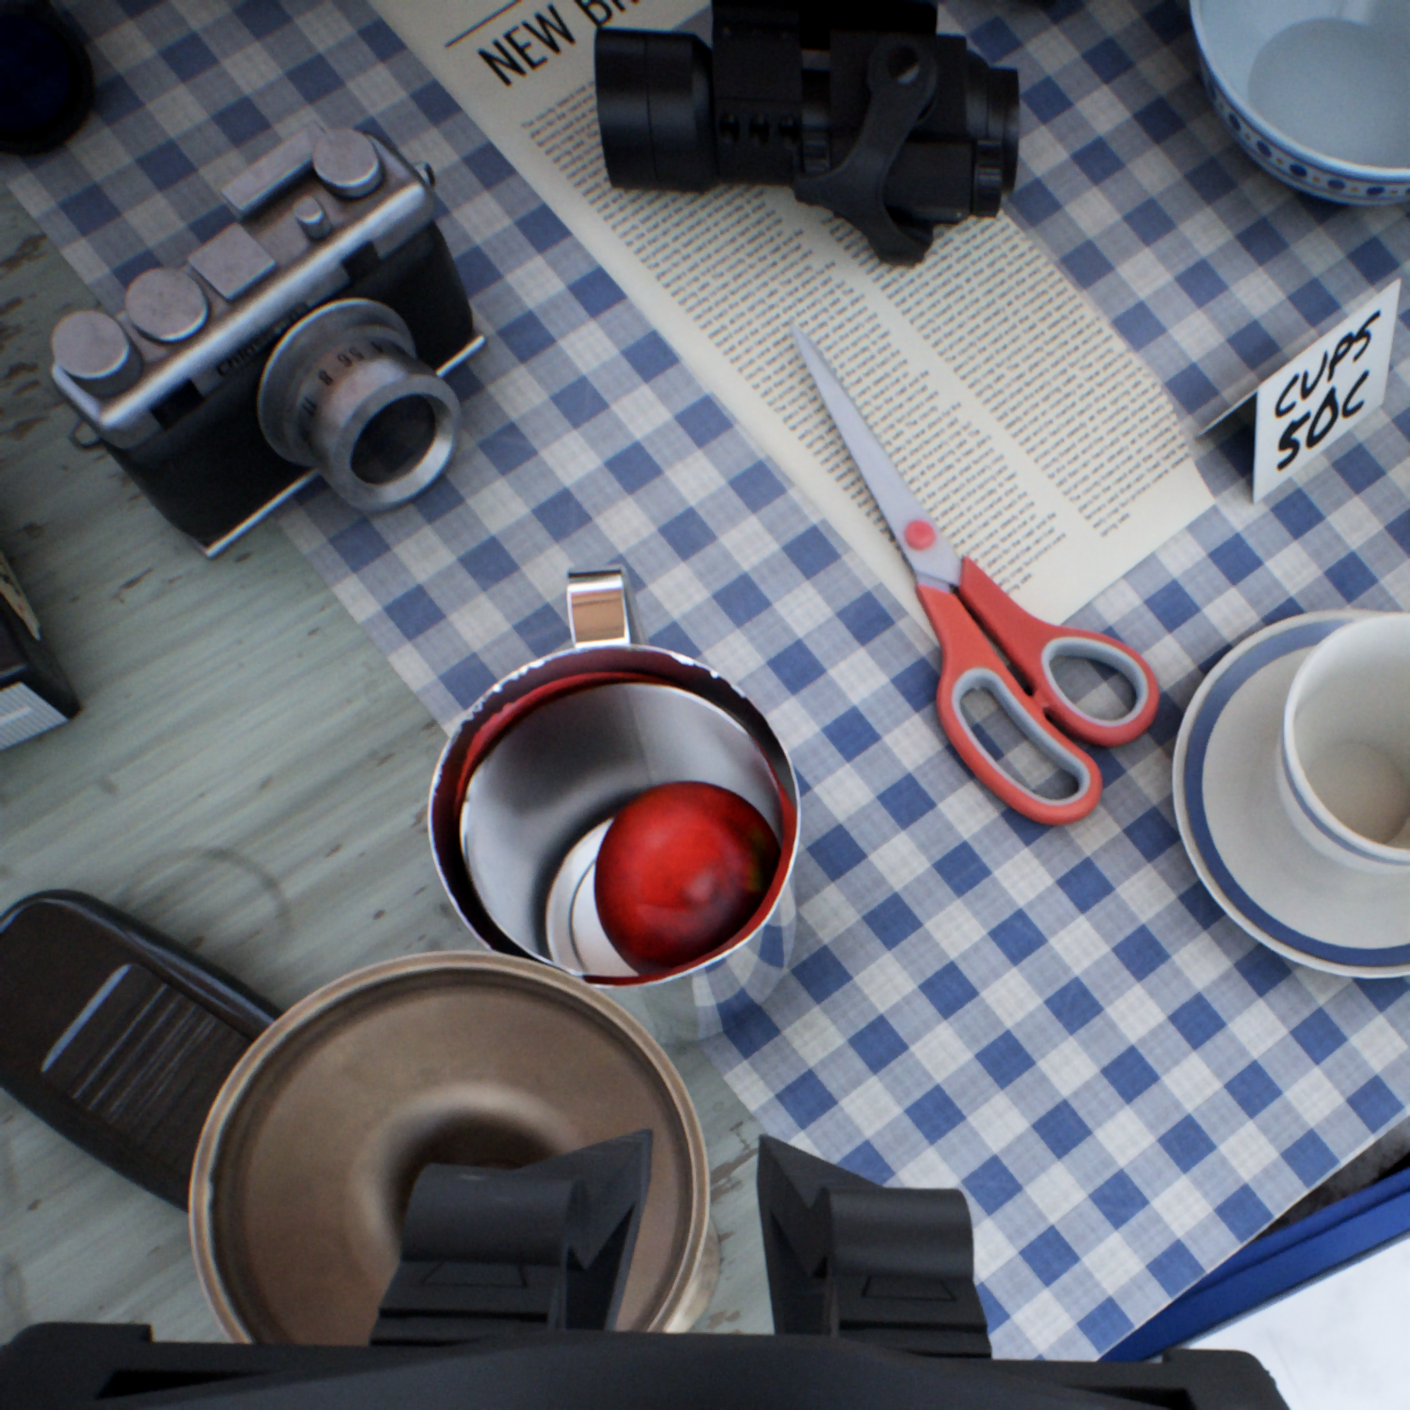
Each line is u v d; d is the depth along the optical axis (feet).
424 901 1.587
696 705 1.368
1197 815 1.640
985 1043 1.627
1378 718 1.661
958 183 1.597
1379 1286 1.951
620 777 1.547
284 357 1.462
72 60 1.611
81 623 1.591
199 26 1.699
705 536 1.676
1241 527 1.746
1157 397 1.758
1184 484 1.746
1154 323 1.771
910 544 1.667
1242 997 1.665
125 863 1.561
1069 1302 1.597
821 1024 1.612
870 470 1.675
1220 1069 1.651
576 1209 0.610
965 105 1.612
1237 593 1.733
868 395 1.720
